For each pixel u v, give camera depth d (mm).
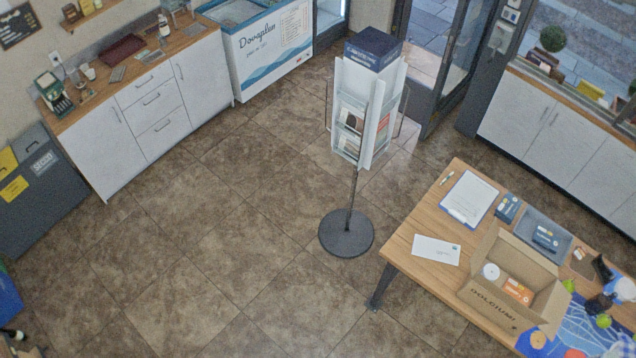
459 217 1798
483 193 1892
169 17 2853
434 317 2368
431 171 3078
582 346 1397
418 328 2327
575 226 2758
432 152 3198
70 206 2763
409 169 3087
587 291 1554
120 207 2839
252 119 3406
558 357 1379
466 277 1627
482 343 2249
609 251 2608
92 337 2210
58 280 2436
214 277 2525
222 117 3423
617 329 1427
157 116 2787
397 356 2222
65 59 2351
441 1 4837
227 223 2777
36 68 2184
